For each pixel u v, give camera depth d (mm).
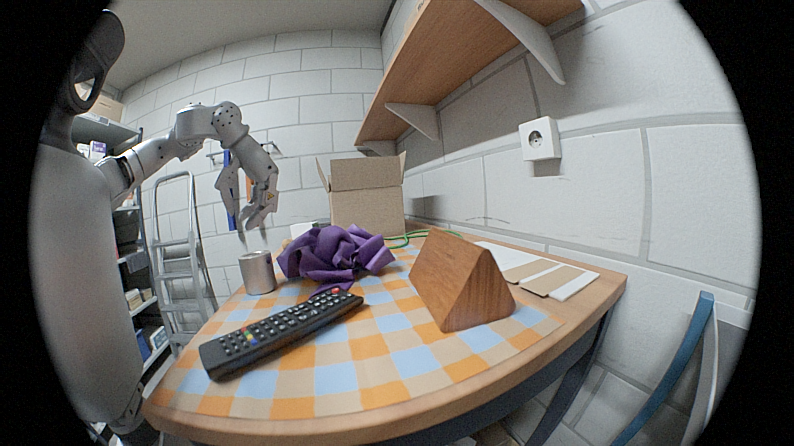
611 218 251
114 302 96
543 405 373
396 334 199
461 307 188
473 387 122
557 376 204
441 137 787
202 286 1171
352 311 251
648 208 179
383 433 104
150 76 700
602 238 273
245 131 242
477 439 458
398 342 186
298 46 1125
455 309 187
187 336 954
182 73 844
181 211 1061
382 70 1340
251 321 220
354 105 1332
